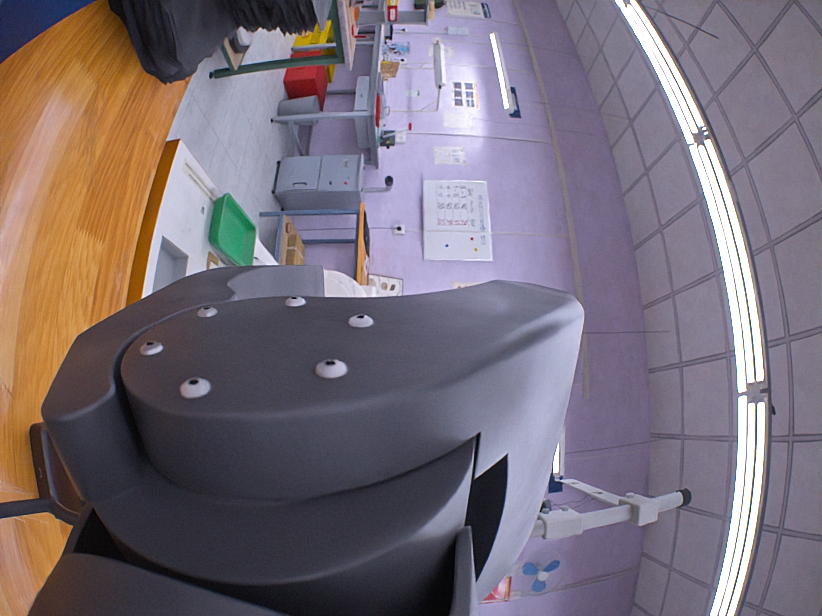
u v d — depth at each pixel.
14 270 0.193
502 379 0.055
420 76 3.906
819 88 0.970
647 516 0.375
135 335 0.054
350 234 3.425
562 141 3.759
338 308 0.068
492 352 0.053
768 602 1.097
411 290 3.323
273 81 2.753
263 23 0.377
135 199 0.371
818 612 0.619
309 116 2.839
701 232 2.443
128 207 0.359
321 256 3.370
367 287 0.637
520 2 4.409
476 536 0.078
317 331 0.058
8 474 0.160
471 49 4.057
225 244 0.641
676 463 2.610
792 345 1.517
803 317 1.430
